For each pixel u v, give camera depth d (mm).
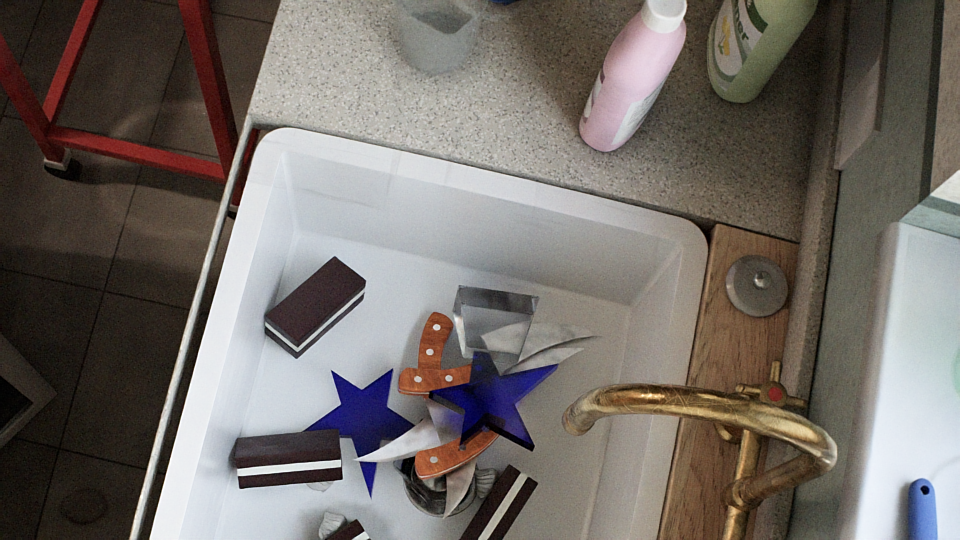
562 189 1237
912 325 969
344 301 1397
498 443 1426
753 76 1178
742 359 1199
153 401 2114
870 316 1000
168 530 1174
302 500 1412
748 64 1159
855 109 1143
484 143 1234
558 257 1357
